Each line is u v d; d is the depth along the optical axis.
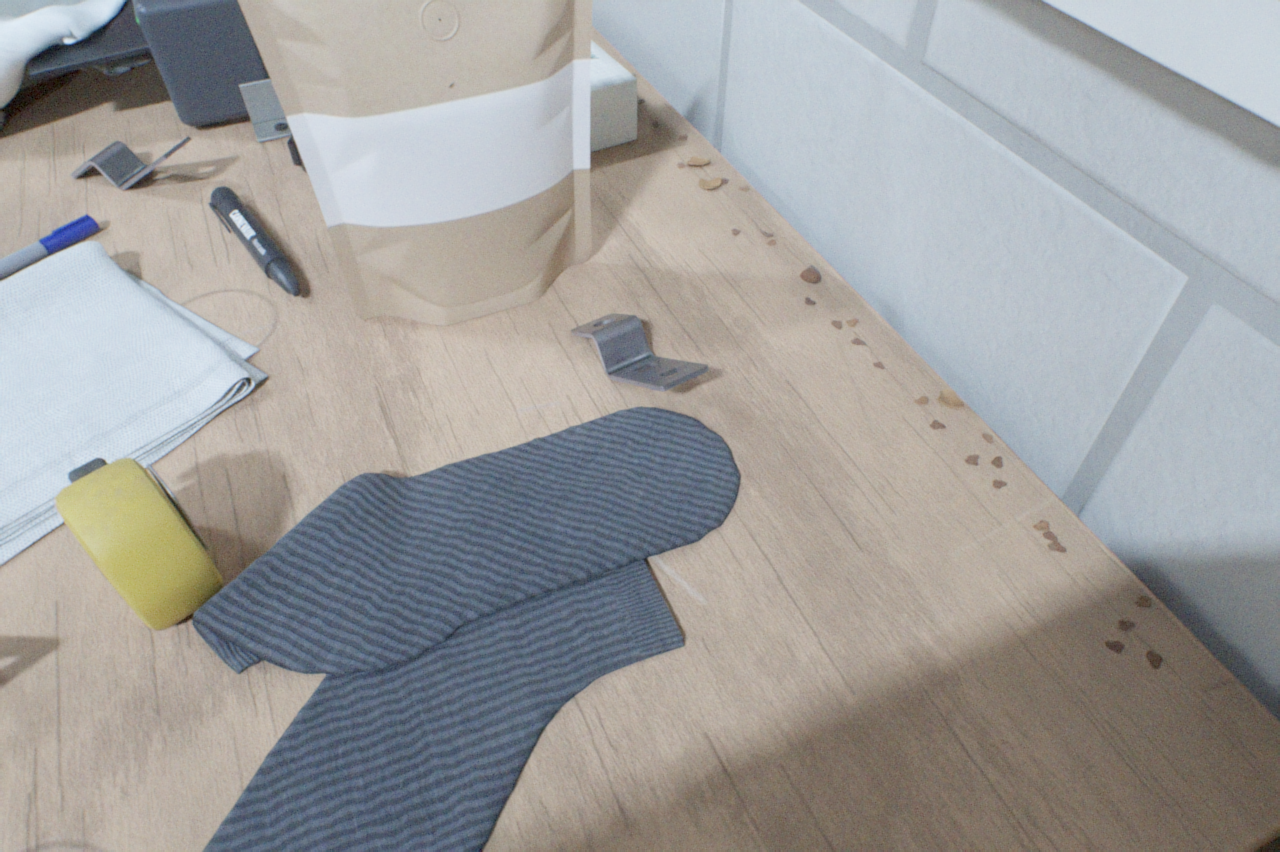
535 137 0.478
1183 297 0.372
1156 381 0.398
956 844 0.333
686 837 0.335
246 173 0.646
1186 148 0.349
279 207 0.617
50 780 0.348
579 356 0.515
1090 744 0.359
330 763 0.346
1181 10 0.316
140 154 0.664
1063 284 0.429
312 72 0.415
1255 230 0.334
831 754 0.357
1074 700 0.372
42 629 0.393
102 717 0.366
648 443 0.462
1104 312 0.412
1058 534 0.430
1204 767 0.353
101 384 0.485
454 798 0.339
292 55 0.410
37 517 0.429
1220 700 0.372
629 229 0.600
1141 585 0.411
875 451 0.466
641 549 0.412
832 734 0.362
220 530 0.430
